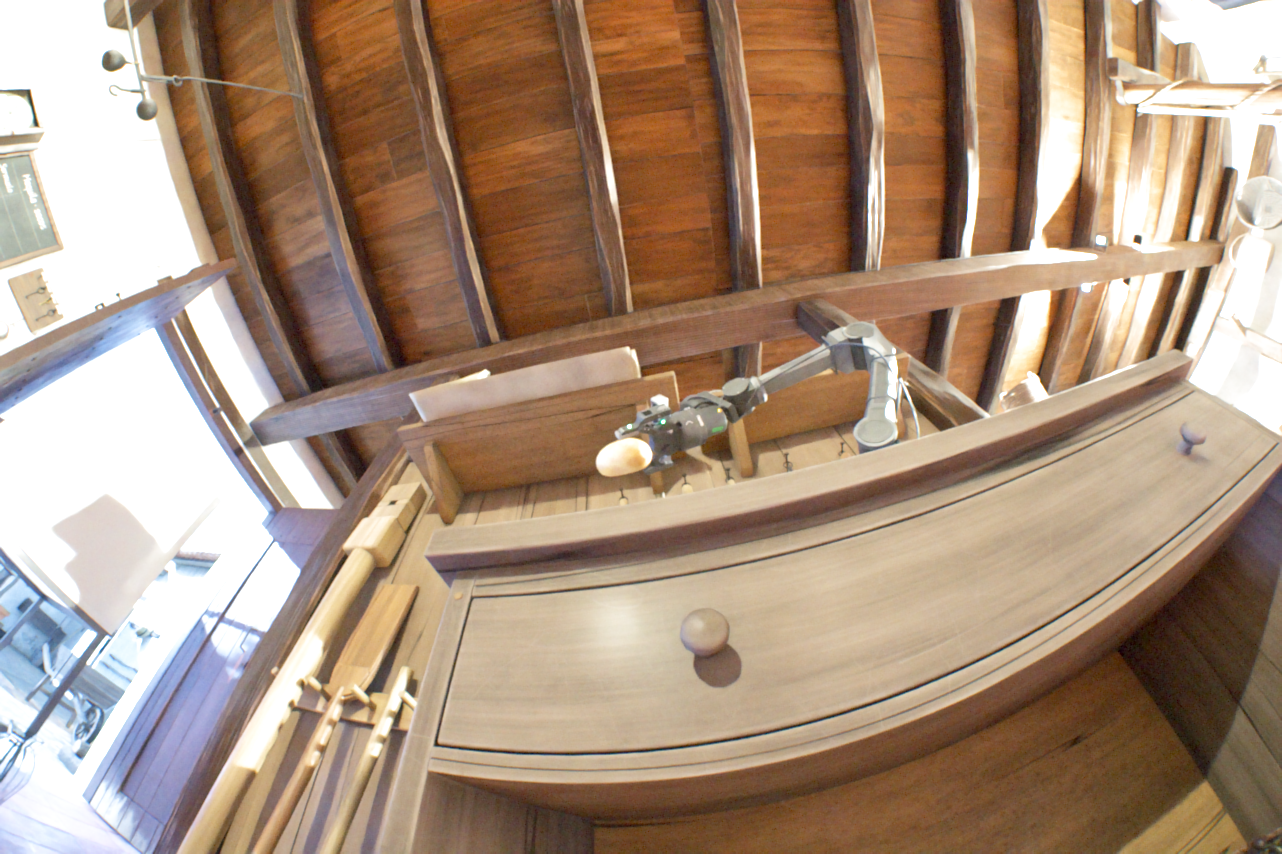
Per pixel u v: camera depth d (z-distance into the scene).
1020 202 1.770
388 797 0.461
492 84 1.692
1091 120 1.329
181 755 0.820
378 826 0.410
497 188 1.980
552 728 0.205
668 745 0.184
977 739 0.330
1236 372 1.615
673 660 0.232
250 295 2.215
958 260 1.890
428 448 1.103
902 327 2.353
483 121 1.791
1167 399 0.222
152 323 1.387
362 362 2.502
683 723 0.194
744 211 1.874
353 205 1.978
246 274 1.960
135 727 0.836
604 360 1.016
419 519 1.164
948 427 0.909
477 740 0.202
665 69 1.660
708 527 0.309
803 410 1.070
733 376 2.559
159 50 1.221
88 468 0.883
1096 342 2.232
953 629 0.183
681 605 0.268
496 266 2.204
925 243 2.051
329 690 0.609
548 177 1.957
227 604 1.584
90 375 0.931
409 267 2.189
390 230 2.070
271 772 0.474
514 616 0.289
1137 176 1.405
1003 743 0.304
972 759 0.310
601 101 1.753
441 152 1.715
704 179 1.955
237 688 0.602
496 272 2.221
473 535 0.345
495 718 0.215
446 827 0.172
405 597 0.870
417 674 0.697
